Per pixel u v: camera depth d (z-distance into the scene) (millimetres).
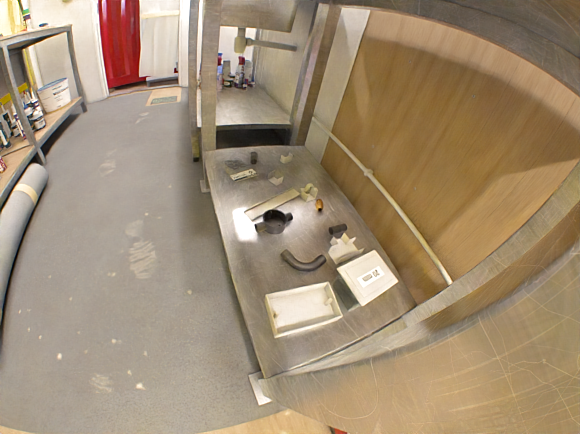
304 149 894
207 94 607
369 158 683
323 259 523
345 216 668
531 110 191
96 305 533
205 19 410
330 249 558
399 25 389
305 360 389
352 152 757
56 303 489
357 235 625
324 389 122
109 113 1372
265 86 1410
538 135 195
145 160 1007
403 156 549
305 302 468
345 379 96
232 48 1726
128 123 1265
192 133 916
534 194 233
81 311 505
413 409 53
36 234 610
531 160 224
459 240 426
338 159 846
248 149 823
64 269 568
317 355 399
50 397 307
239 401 465
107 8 1386
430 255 493
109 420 342
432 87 391
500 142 280
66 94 1055
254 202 640
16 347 339
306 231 602
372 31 482
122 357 465
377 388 72
